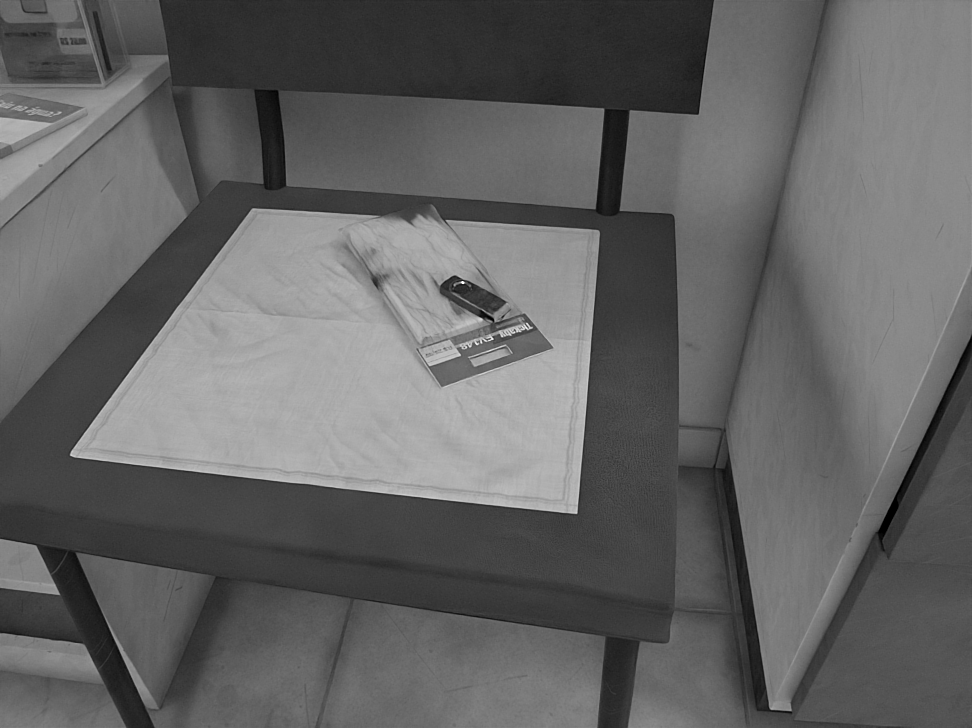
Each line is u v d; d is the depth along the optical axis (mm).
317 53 650
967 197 434
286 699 848
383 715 834
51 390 541
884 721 708
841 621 622
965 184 437
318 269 652
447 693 853
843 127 647
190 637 905
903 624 610
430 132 836
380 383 543
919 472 505
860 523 569
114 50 811
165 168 786
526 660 882
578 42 611
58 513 460
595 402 528
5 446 500
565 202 872
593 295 620
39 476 480
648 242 681
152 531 451
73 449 496
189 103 841
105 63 727
